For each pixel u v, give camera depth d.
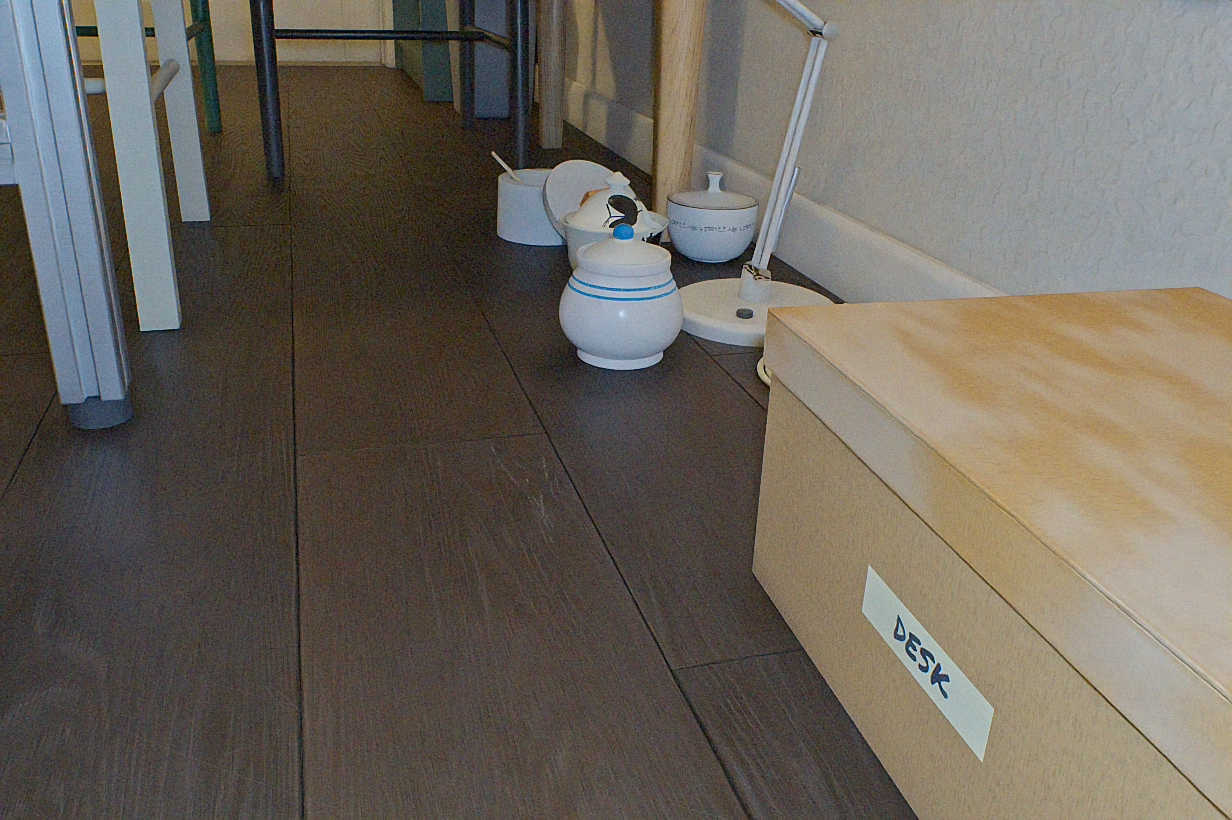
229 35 2.968
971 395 0.451
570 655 0.537
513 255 1.231
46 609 0.557
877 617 0.464
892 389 0.454
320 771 0.456
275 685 0.507
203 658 0.524
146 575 0.590
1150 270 0.716
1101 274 0.762
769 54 1.265
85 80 1.053
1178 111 0.682
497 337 0.971
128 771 0.451
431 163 1.733
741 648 0.548
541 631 0.555
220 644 0.535
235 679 0.510
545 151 1.873
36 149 0.681
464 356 0.923
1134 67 0.715
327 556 0.616
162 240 0.931
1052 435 0.415
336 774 0.454
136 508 0.659
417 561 0.614
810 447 0.522
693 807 0.444
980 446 0.403
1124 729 0.314
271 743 0.470
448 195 1.515
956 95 0.912
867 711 0.480
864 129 1.066
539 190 1.251
